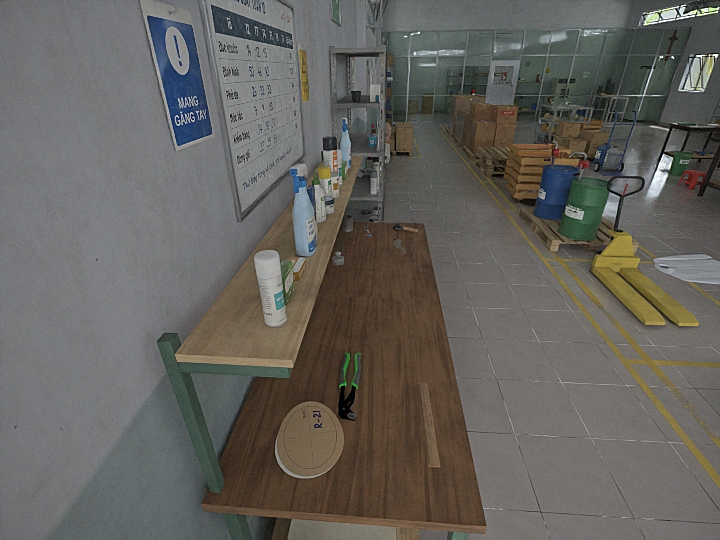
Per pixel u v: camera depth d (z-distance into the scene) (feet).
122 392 2.188
